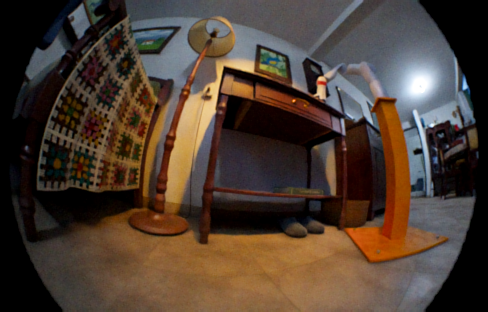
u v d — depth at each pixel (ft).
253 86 2.070
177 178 2.575
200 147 2.820
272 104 1.920
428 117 3.463
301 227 1.864
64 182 0.373
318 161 3.668
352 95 5.482
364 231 1.510
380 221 1.952
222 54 2.956
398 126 1.106
